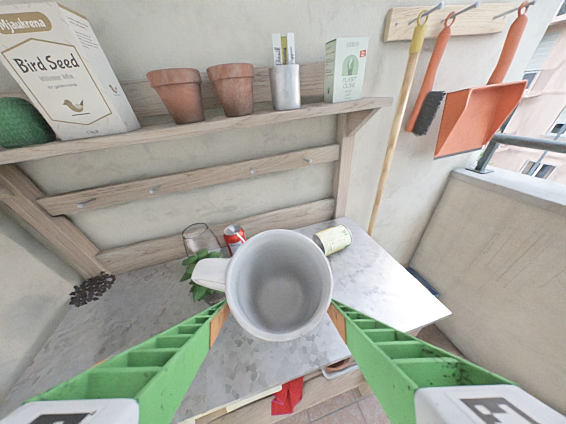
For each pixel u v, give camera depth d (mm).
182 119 344
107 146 307
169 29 365
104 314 477
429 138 689
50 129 330
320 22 422
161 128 326
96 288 455
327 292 138
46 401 52
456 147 643
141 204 535
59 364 390
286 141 550
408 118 619
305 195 677
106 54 360
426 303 417
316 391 769
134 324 446
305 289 223
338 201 675
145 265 615
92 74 282
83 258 528
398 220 916
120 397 64
